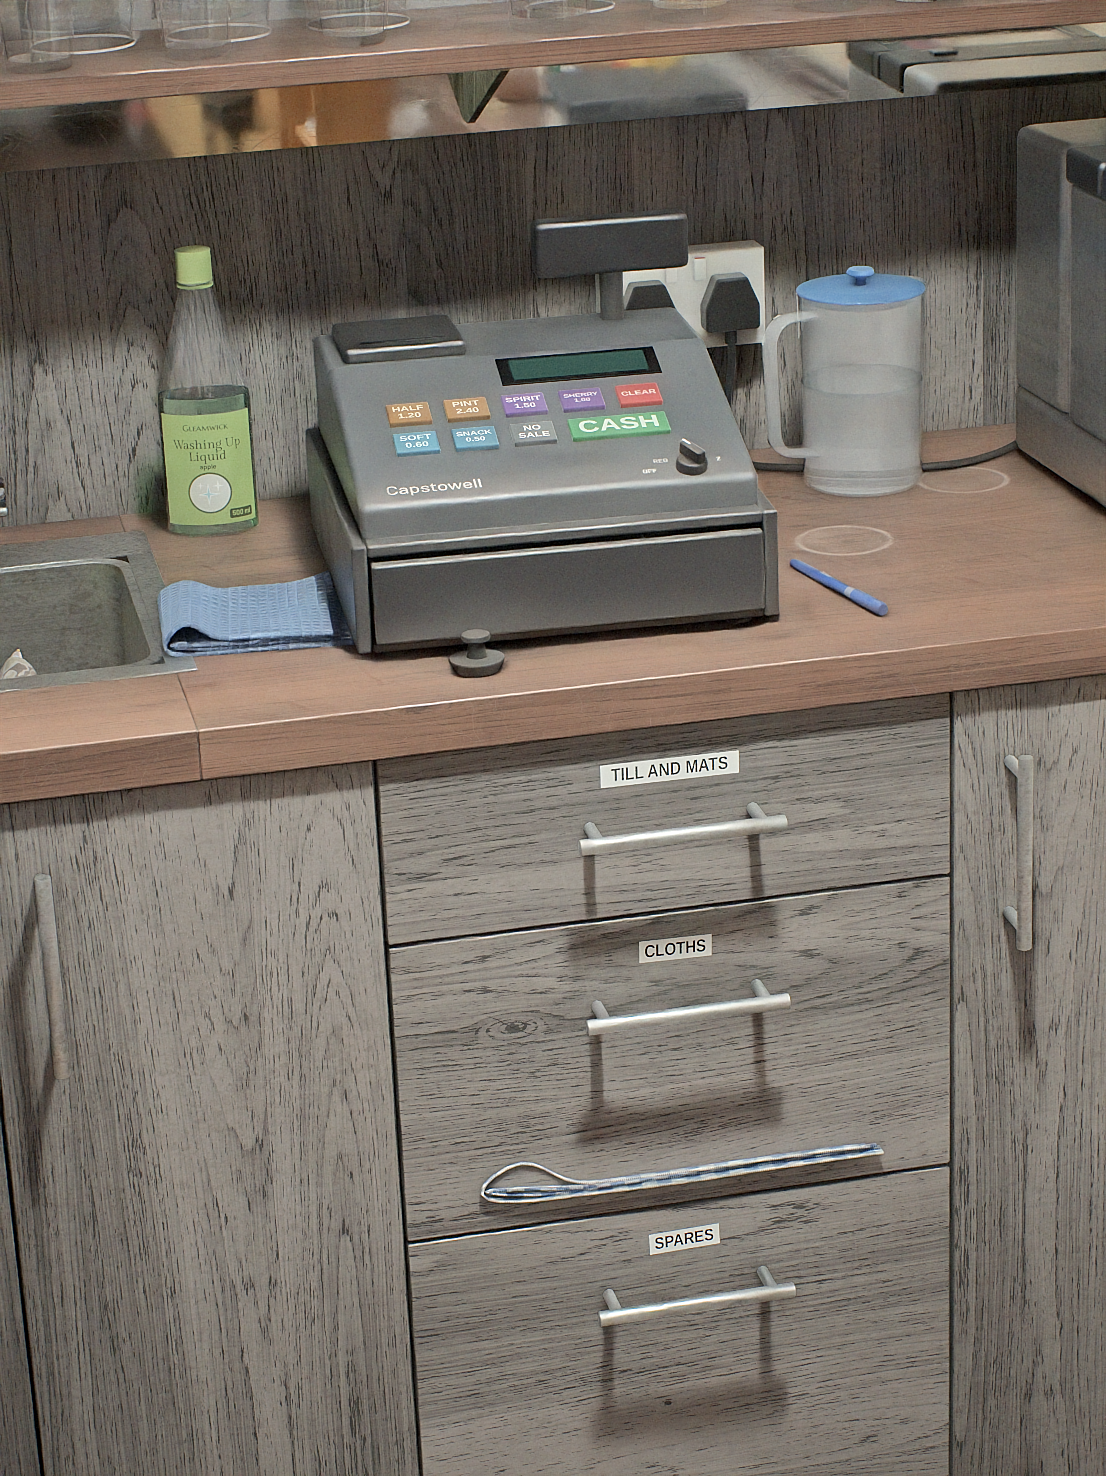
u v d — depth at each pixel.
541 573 2.607
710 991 2.676
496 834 2.590
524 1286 2.730
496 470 2.640
